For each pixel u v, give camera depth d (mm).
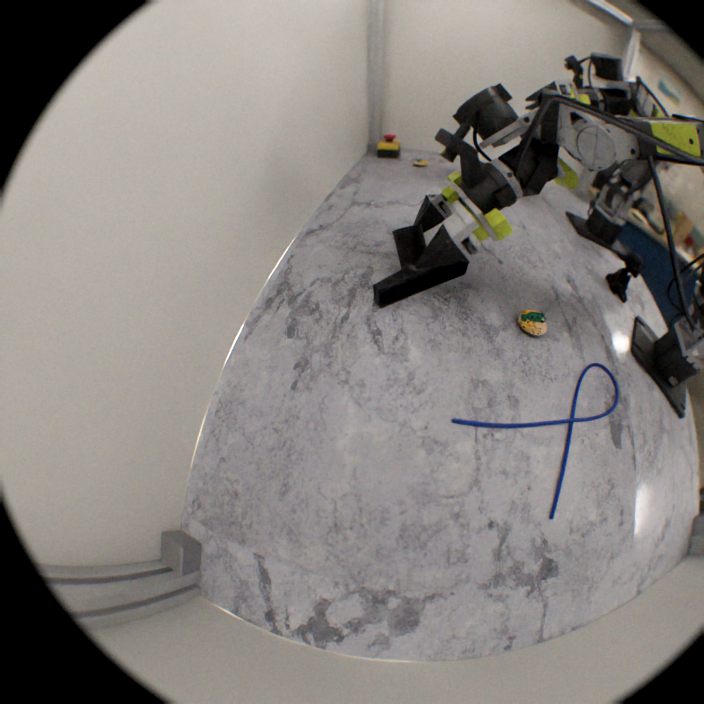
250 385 250
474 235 210
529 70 332
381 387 256
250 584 135
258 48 102
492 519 186
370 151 674
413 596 146
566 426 233
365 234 393
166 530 128
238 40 71
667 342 246
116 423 101
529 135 145
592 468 203
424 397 252
